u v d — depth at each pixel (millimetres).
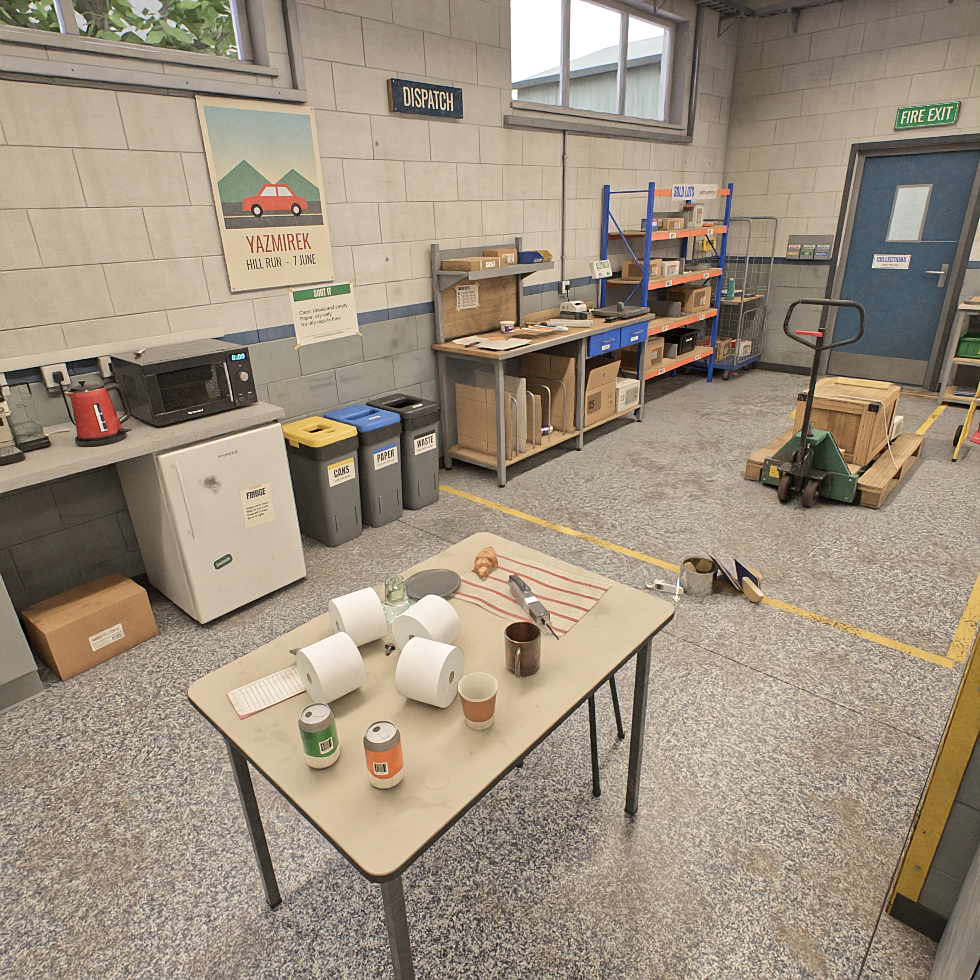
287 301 3436
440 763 1218
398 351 4085
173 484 2620
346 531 3625
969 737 1387
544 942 1624
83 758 2234
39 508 2814
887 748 2160
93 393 2444
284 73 3124
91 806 2048
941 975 1308
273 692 1410
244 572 2969
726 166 6656
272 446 2912
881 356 6355
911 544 3422
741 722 2290
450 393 4528
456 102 3884
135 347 2905
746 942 1609
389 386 4102
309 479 3473
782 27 5952
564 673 1443
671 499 4042
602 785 2059
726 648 2673
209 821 1983
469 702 1256
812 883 1742
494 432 4321
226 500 2811
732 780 2061
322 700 1331
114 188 2722
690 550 3439
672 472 4449
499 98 4178
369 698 1389
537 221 4750
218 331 3166
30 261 2572
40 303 2631
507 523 3806
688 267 6030
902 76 5495
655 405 5953
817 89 5925
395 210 3800
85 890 1790
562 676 1434
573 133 4801
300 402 3650
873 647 2648
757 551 3406
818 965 1555
